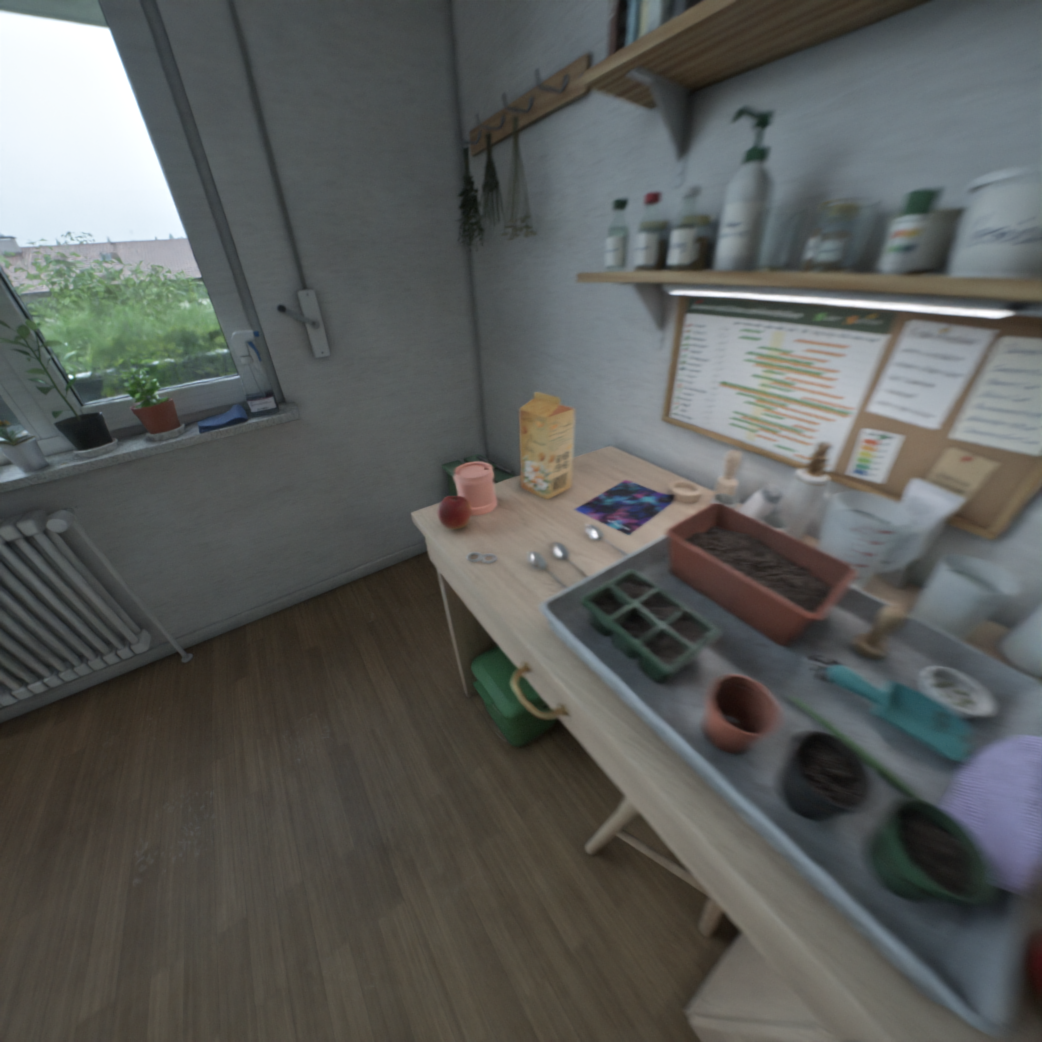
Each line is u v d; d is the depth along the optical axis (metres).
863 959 0.260
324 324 1.267
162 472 1.176
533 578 0.674
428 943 0.760
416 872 0.873
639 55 0.524
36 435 0.973
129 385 0.956
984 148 0.400
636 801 0.456
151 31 0.764
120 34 0.732
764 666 0.499
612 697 0.478
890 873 0.282
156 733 1.159
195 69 0.814
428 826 0.961
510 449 1.725
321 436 1.441
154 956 0.721
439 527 0.816
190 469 1.222
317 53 0.920
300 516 1.533
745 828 0.345
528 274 1.207
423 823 0.967
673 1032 0.636
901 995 0.242
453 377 1.650
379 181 1.152
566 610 0.594
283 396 1.330
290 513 1.503
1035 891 0.280
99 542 1.148
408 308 1.404
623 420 1.110
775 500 0.686
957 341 0.480
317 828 0.950
